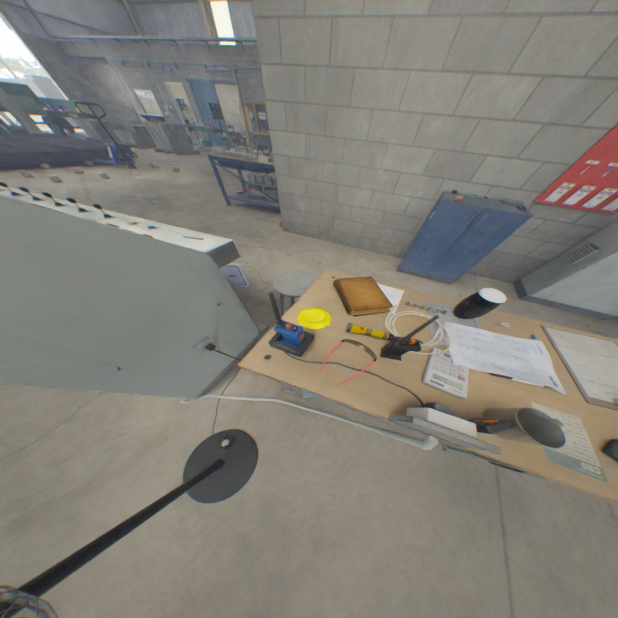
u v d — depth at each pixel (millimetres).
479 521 785
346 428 991
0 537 667
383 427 1007
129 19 9160
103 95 9469
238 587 632
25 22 7289
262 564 669
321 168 1845
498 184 1491
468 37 1033
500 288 2063
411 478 867
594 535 781
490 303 510
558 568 713
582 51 959
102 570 636
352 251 2419
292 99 1497
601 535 783
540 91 1093
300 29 1205
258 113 7517
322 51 1247
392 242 2252
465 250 1648
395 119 1391
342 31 1157
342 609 618
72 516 713
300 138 1698
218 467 783
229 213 3033
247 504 769
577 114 1113
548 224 1592
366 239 2344
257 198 3137
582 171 1279
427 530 756
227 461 834
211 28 8573
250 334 1198
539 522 796
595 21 892
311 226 2472
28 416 924
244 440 904
